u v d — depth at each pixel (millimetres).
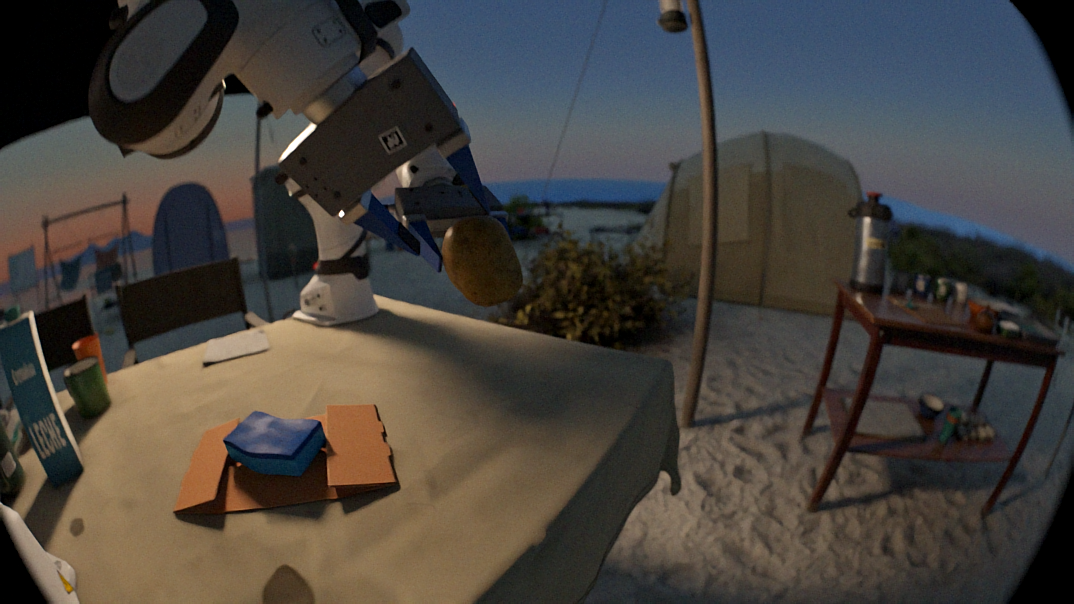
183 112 120
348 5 158
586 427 367
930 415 687
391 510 246
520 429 369
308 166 227
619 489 378
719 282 3345
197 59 104
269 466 246
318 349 574
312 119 204
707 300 1279
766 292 3059
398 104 215
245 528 187
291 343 599
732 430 1358
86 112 628
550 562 243
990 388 846
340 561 186
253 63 144
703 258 1261
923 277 759
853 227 2460
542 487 281
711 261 1241
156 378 389
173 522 156
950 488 517
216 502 199
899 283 835
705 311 1291
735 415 1466
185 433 281
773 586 587
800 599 506
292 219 5214
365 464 288
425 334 656
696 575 709
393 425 369
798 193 2797
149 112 95
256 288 4570
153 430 263
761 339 2333
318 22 151
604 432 356
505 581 189
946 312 587
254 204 5222
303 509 227
